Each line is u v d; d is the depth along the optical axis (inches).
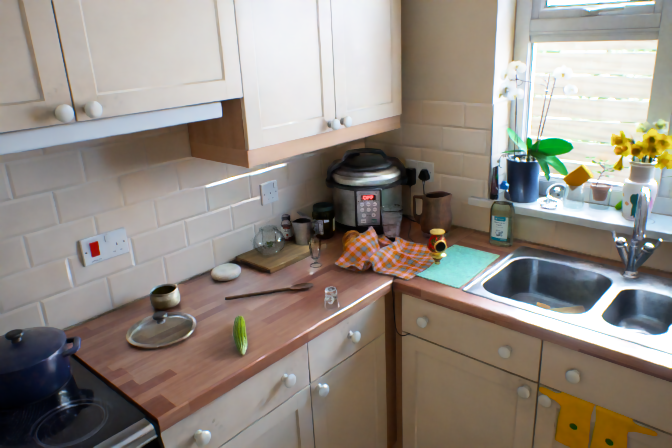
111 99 51.11
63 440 47.23
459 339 69.83
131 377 54.96
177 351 59.15
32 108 46.17
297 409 64.75
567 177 78.74
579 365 59.70
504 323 63.69
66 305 64.10
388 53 81.48
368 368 75.08
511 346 64.87
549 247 81.92
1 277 58.26
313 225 89.17
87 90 49.30
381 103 82.50
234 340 59.54
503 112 84.70
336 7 71.11
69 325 64.87
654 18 70.36
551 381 62.59
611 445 59.38
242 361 56.80
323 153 92.69
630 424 57.57
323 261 80.61
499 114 83.79
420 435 79.99
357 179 85.98
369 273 75.95
